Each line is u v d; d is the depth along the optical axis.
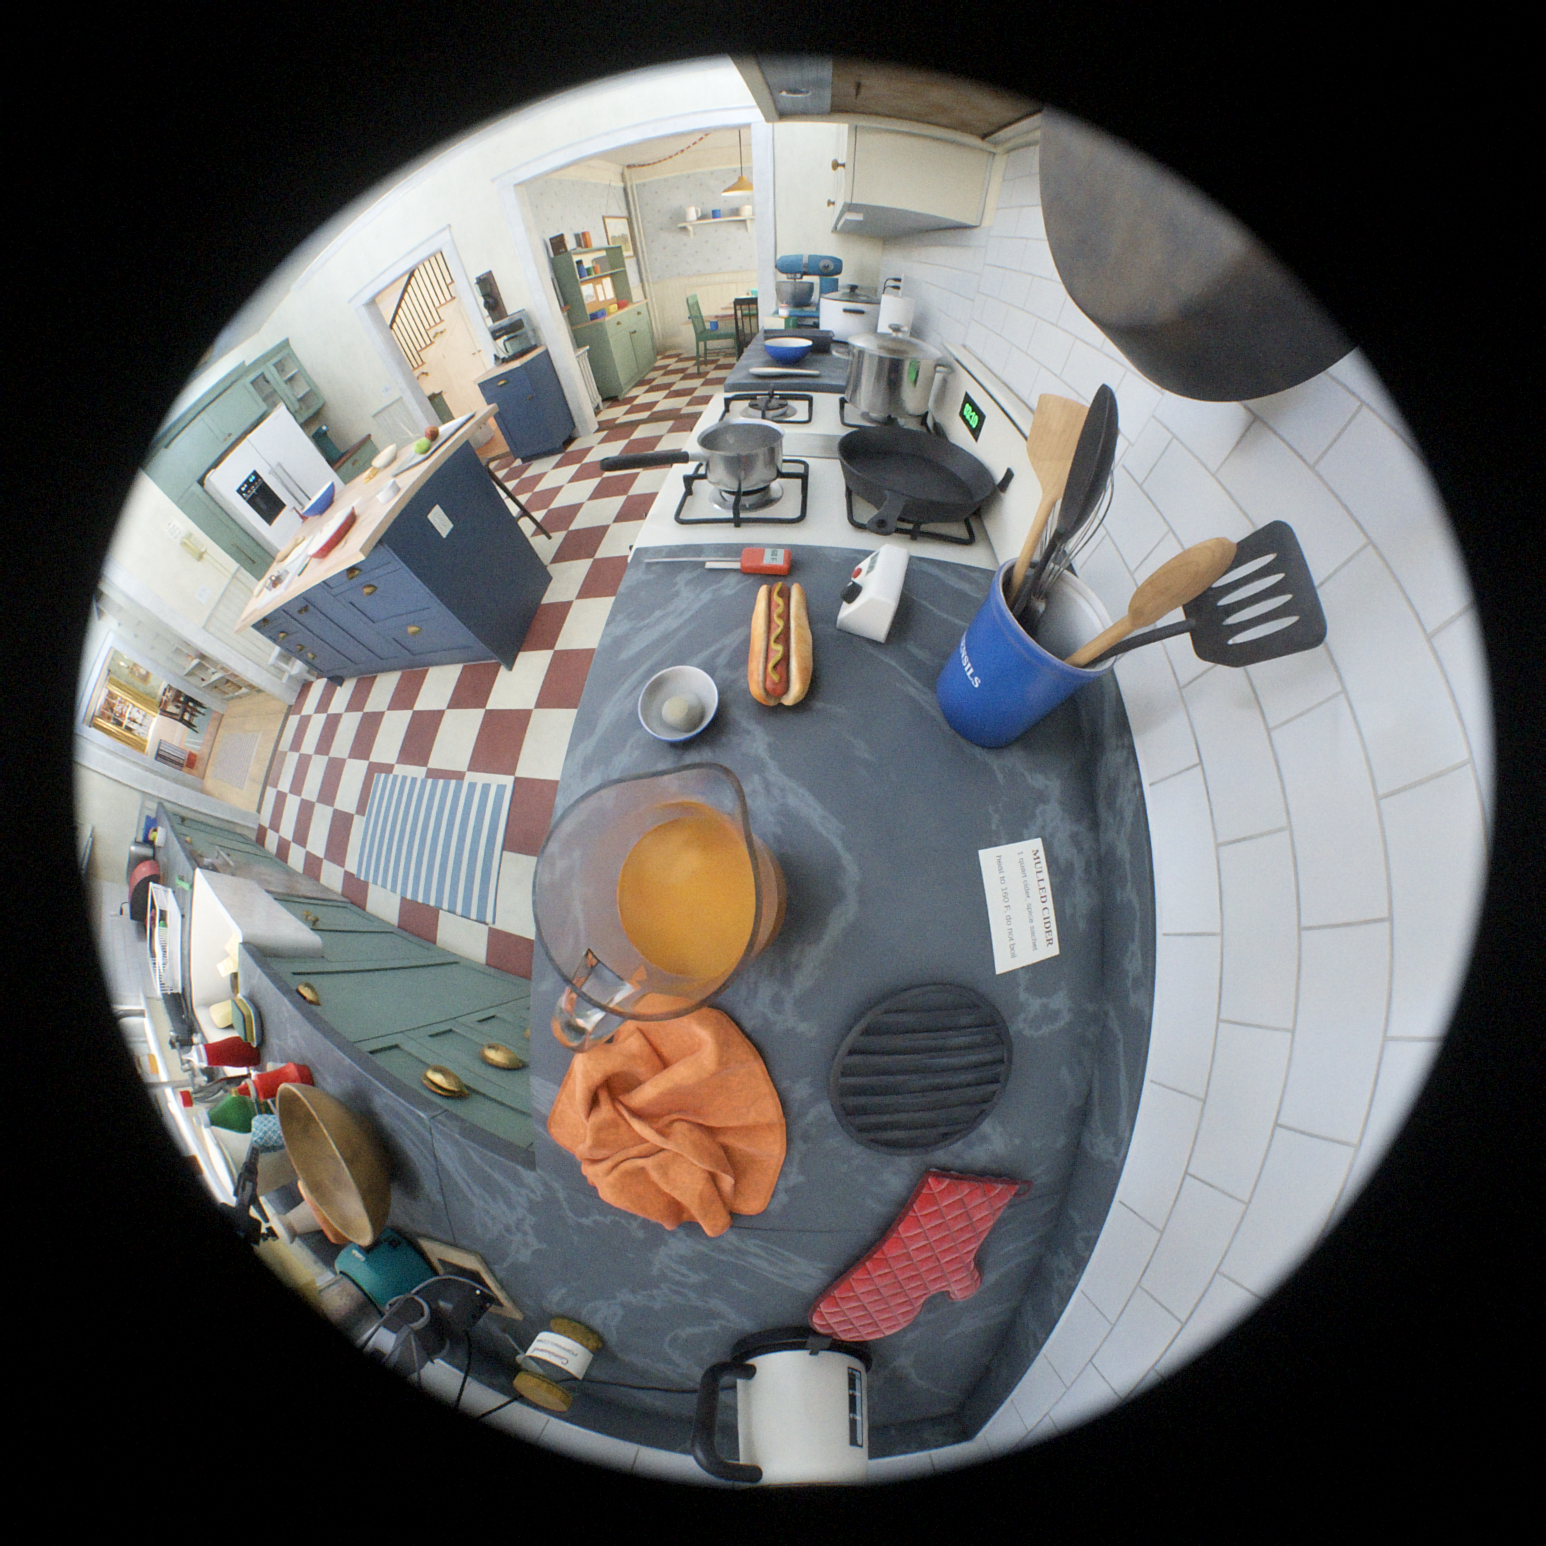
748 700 0.400
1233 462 0.122
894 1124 0.265
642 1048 0.276
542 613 1.606
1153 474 0.219
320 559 0.645
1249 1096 0.091
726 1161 0.236
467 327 1.712
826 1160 0.253
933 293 0.597
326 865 1.181
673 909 0.225
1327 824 0.094
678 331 2.961
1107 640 0.194
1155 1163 0.139
